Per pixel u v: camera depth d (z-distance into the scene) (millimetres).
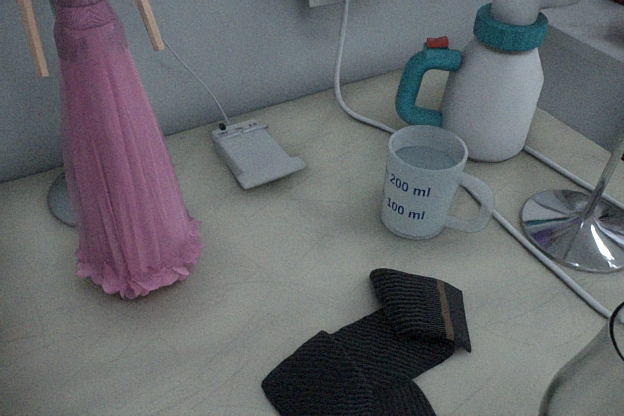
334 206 554
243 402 401
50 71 524
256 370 420
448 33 769
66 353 425
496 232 536
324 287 480
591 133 1177
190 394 405
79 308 456
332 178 586
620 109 1178
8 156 553
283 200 558
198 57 594
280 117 664
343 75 716
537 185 589
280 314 458
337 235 526
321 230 530
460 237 529
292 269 493
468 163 612
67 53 332
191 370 419
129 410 394
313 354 413
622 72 694
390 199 505
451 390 414
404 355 426
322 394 396
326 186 576
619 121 1211
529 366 431
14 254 495
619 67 695
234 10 583
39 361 420
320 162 604
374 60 728
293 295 473
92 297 464
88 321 447
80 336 437
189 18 562
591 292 486
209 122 653
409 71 579
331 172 593
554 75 969
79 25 323
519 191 581
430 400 407
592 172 608
